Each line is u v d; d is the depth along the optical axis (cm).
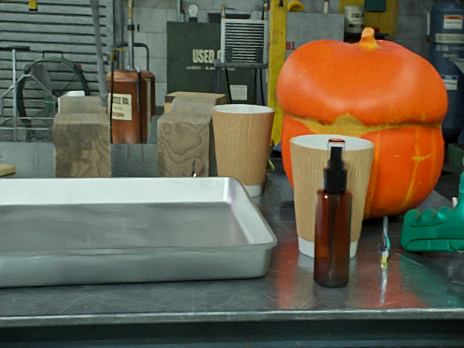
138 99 531.6
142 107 540.9
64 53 681.7
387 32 715.2
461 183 76.7
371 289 72.1
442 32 659.9
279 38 431.5
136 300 67.5
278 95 95.4
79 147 106.9
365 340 74.8
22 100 655.1
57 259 69.2
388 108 85.3
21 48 486.7
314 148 77.3
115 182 98.7
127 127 539.8
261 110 111.6
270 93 436.5
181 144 111.6
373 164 87.2
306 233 80.8
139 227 89.8
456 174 603.5
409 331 75.1
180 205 100.0
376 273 76.7
